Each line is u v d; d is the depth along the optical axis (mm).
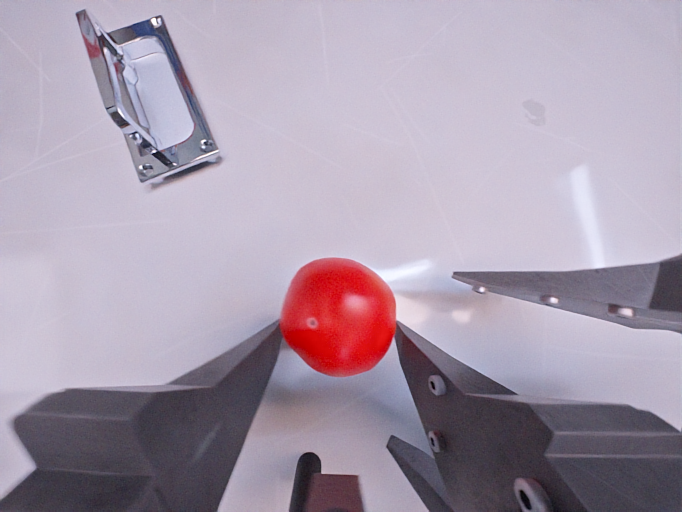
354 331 89
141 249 158
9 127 174
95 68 134
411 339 96
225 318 151
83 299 151
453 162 177
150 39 177
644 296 66
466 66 196
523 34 205
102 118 178
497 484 52
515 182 175
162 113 177
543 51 202
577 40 206
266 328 107
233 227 163
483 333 153
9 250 156
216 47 194
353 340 89
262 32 198
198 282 155
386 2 208
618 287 70
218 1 204
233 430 76
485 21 207
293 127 180
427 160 177
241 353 84
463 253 163
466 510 63
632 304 67
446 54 198
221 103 183
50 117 177
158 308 151
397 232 165
